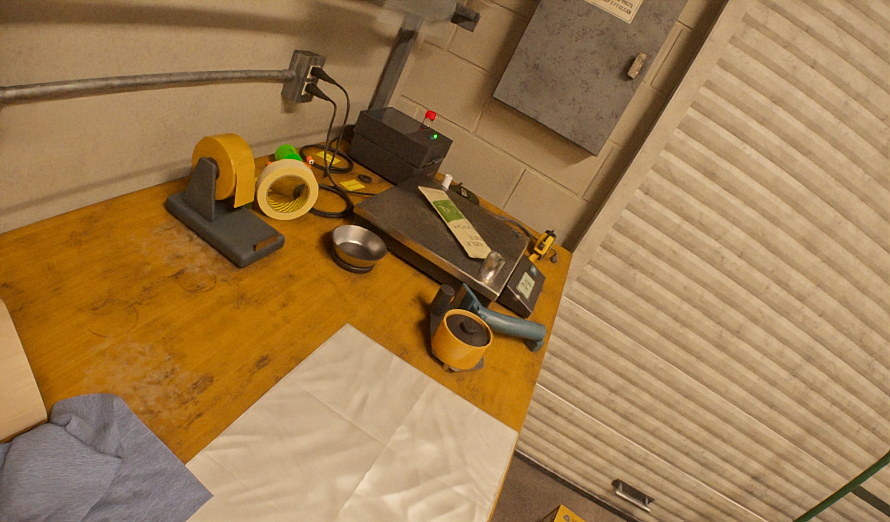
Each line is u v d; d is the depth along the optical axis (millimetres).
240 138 637
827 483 1252
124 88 551
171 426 400
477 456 544
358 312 680
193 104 698
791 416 1248
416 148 1057
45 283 447
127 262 541
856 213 1000
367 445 492
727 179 1122
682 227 1219
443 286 721
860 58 875
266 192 738
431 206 960
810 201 1041
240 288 607
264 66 806
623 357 1419
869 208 983
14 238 468
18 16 360
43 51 410
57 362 384
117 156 606
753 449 1332
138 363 437
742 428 1325
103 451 336
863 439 1159
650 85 1162
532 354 782
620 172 1282
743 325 1226
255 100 842
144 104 602
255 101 844
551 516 1436
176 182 737
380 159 1103
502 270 859
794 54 946
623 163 1269
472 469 524
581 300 1413
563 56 1135
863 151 942
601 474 1612
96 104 522
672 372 1364
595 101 1146
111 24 474
